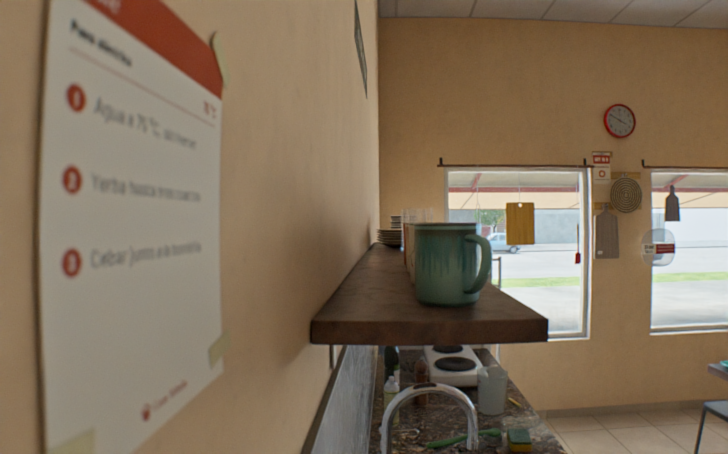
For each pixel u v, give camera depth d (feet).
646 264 10.283
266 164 0.884
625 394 10.215
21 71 0.260
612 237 10.180
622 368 10.238
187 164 0.515
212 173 0.594
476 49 10.588
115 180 0.366
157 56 0.433
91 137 0.331
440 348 6.595
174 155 0.481
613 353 10.259
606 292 10.309
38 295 0.273
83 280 0.320
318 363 1.490
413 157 10.582
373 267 2.905
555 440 3.986
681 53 10.373
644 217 10.315
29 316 0.267
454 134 10.557
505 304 1.544
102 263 0.345
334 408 1.673
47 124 0.280
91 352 0.324
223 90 0.639
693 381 10.146
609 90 10.430
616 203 10.185
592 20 10.353
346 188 2.550
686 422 9.432
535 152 10.469
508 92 10.531
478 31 10.598
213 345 0.581
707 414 9.764
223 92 0.639
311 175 1.405
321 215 1.610
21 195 0.262
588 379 10.268
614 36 10.457
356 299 1.698
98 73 0.336
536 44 10.533
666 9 9.493
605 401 10.232
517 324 1.299
